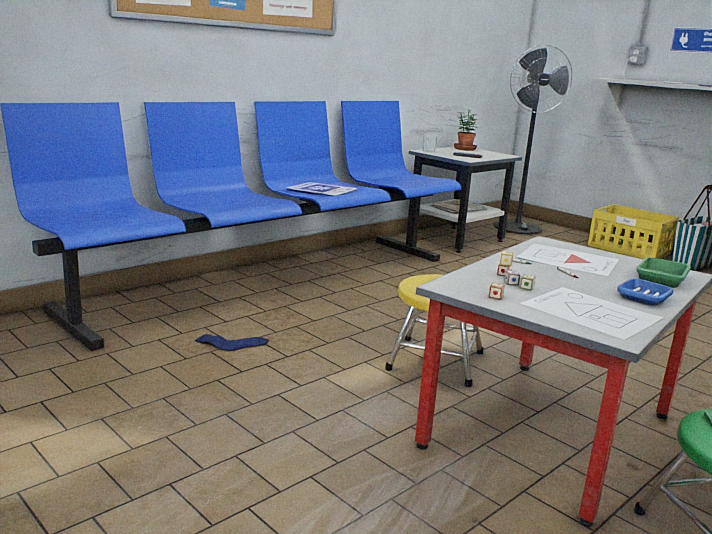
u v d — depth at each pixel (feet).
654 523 5.564
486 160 12.534
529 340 5.453
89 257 9.425
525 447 6.537
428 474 6.019
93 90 8.839
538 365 8.321
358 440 6.473
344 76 11.788
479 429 6.801
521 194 14.781
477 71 14.343
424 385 6.193
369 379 7.688
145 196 9.767
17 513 5.204
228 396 7.121
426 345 6.081
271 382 7.475
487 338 9.024
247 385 7.375
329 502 5.562
